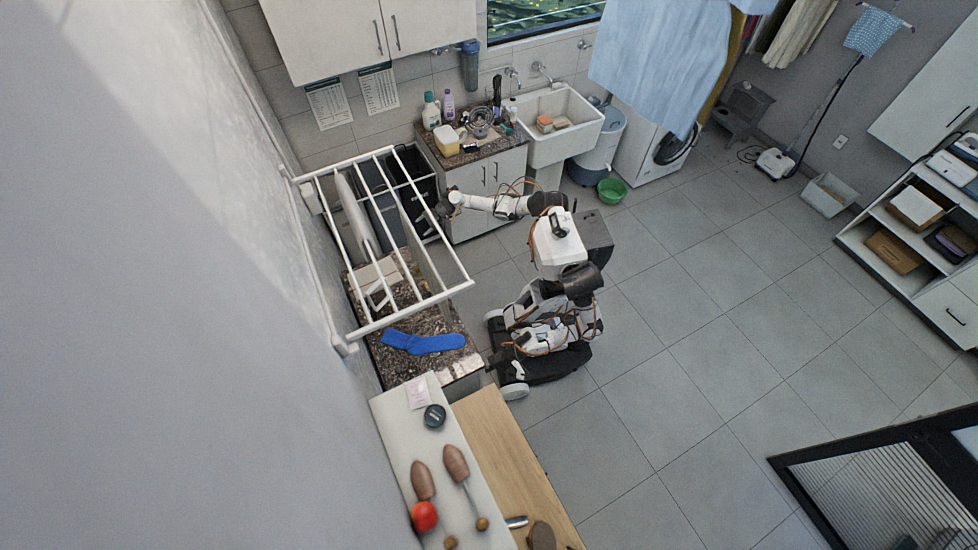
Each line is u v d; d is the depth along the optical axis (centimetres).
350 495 60.1
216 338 39.5
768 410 244.5
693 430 238.7
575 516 214.1
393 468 105.9
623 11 117.8
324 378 77.7
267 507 34.6
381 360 175.3
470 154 244.5
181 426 27.8
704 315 282.8
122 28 45.5
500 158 255.5
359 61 185.1
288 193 136.4
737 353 266.3
